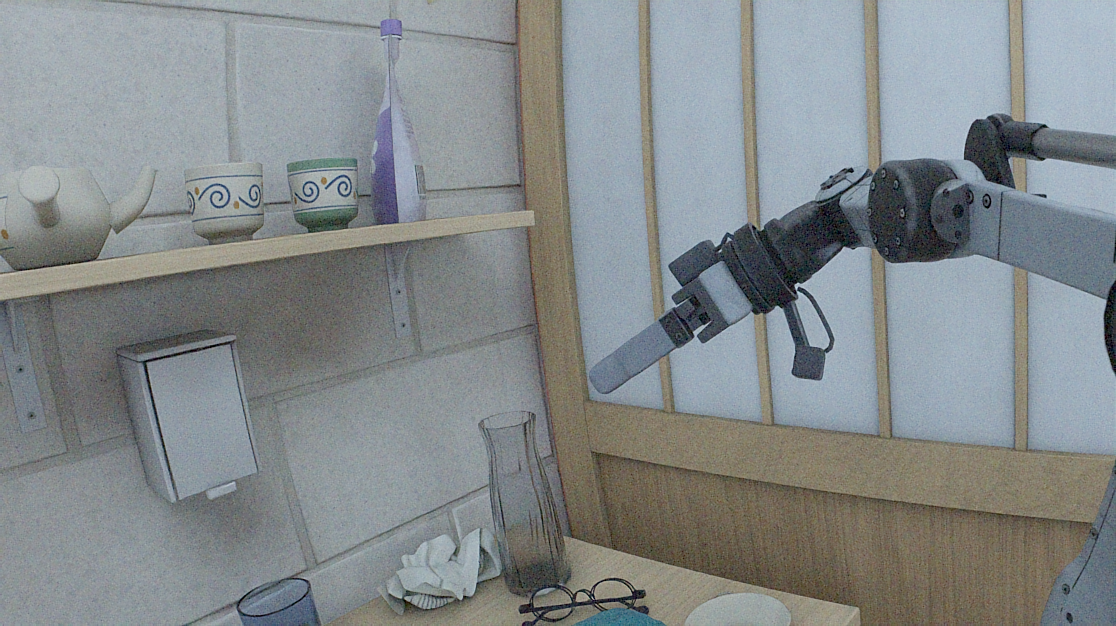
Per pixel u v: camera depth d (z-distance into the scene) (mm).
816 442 791
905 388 758
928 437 759
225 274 539
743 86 747
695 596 750
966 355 729
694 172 796
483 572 762
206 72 500
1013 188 365
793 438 800
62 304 392
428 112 763
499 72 862
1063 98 652
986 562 762
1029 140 350
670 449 866
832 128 731
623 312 867
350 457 678
